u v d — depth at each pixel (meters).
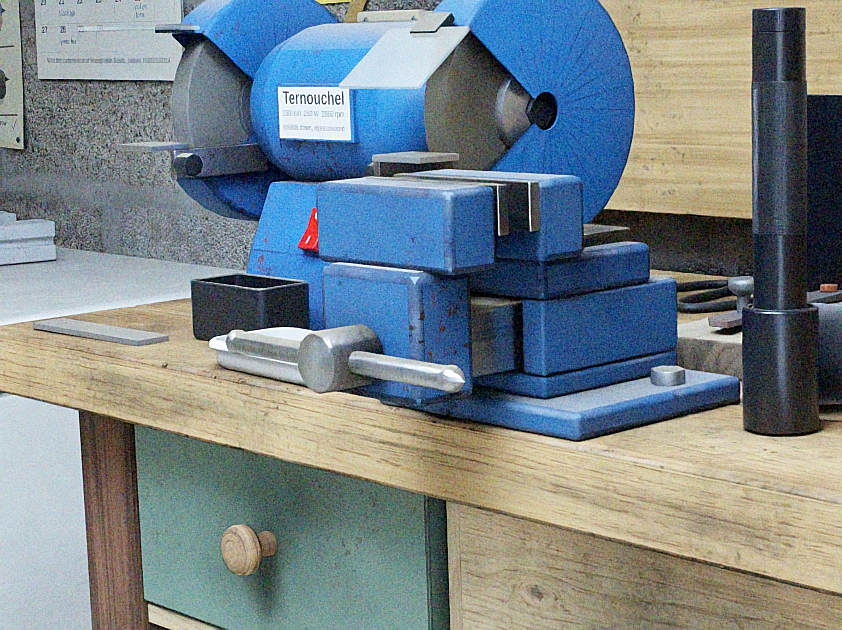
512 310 0.945
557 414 0.917
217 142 1.354
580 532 0.910
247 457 1.194
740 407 0.978
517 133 1.172
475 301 0.956
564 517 0.916
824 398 0.954
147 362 1.177
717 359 1.054
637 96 1.461
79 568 1.640
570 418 0.910
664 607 0.942
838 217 1.215
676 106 1.433
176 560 1.271
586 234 0.972
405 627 1.097
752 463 0.856
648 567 0.947
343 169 1.263
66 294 1.706
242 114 1.363
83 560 1.642
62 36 2.174
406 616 1.095
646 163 1.462
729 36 1.386
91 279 1.803
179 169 1.303
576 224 0.930
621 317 0.973
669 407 0.951
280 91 1.275
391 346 0.899
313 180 1.308
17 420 1.586
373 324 0.907
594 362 0.963
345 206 0.928
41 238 1.953
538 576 1.008
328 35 1.279
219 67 1.350
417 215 0.889
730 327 1.093
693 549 0.856
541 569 1.005
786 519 0.814
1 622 1.593
